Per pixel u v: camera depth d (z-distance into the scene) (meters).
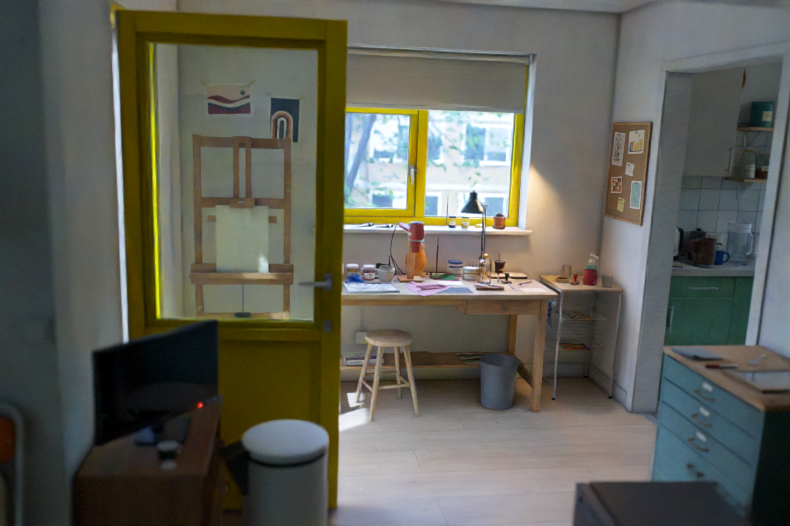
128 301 2.888
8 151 1.920
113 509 2.202
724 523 2.108
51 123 1.976
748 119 4.826
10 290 1.990
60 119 2.054
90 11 2.359
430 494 3.312
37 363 2.039
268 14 4.253
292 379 3.038
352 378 4.757
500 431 4.038
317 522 2.478
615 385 4.583
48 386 2.056
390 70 4.504
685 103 4.037
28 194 1.948
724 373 2.783
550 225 4.766
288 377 3.035
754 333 3.223
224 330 2.941
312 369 3.036
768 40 3.163
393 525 3.042
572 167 4.710
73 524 2.206
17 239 1.966
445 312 4.776
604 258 4.780
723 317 4.429
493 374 4.305
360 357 4.508
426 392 4.600
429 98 4.571
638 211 4.300
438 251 4.688
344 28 2.748
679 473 2.999
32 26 1.870
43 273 1.994
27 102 1.903
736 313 4.437
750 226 4.585
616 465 3.669
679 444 3.001
